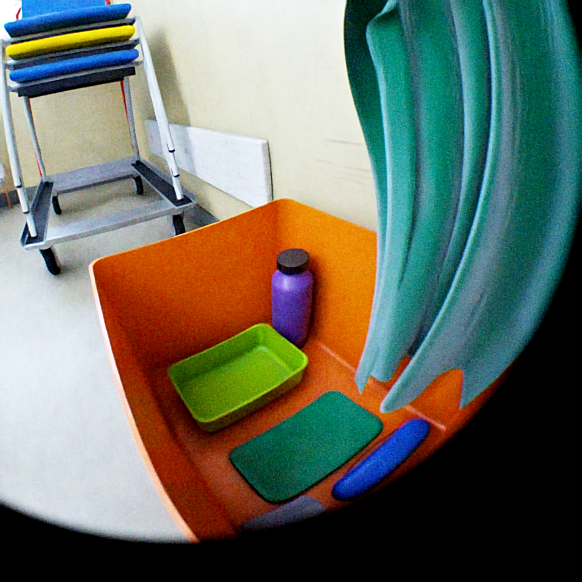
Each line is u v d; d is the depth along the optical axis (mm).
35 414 293
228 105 657
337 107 369
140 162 1414
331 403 256
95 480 173
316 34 373
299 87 434
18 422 265
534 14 73
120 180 1694
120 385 172
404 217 203
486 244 115
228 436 253
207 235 438
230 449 227
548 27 60
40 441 234
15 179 687
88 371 414
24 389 349
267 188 551
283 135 497
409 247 198
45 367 416
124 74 925
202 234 436
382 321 219
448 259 165
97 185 1656
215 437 255
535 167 97
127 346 348
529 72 94
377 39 197
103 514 101
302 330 386
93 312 598
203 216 931
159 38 990
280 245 486
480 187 142
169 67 959
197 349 439
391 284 215
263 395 283
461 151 160
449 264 164
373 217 333
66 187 1241
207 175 800
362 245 326
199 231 434
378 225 265
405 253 198
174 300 422
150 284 409
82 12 786
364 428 183
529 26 83
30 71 752
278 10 433
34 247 706
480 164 138
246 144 582
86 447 239
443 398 130
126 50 847
